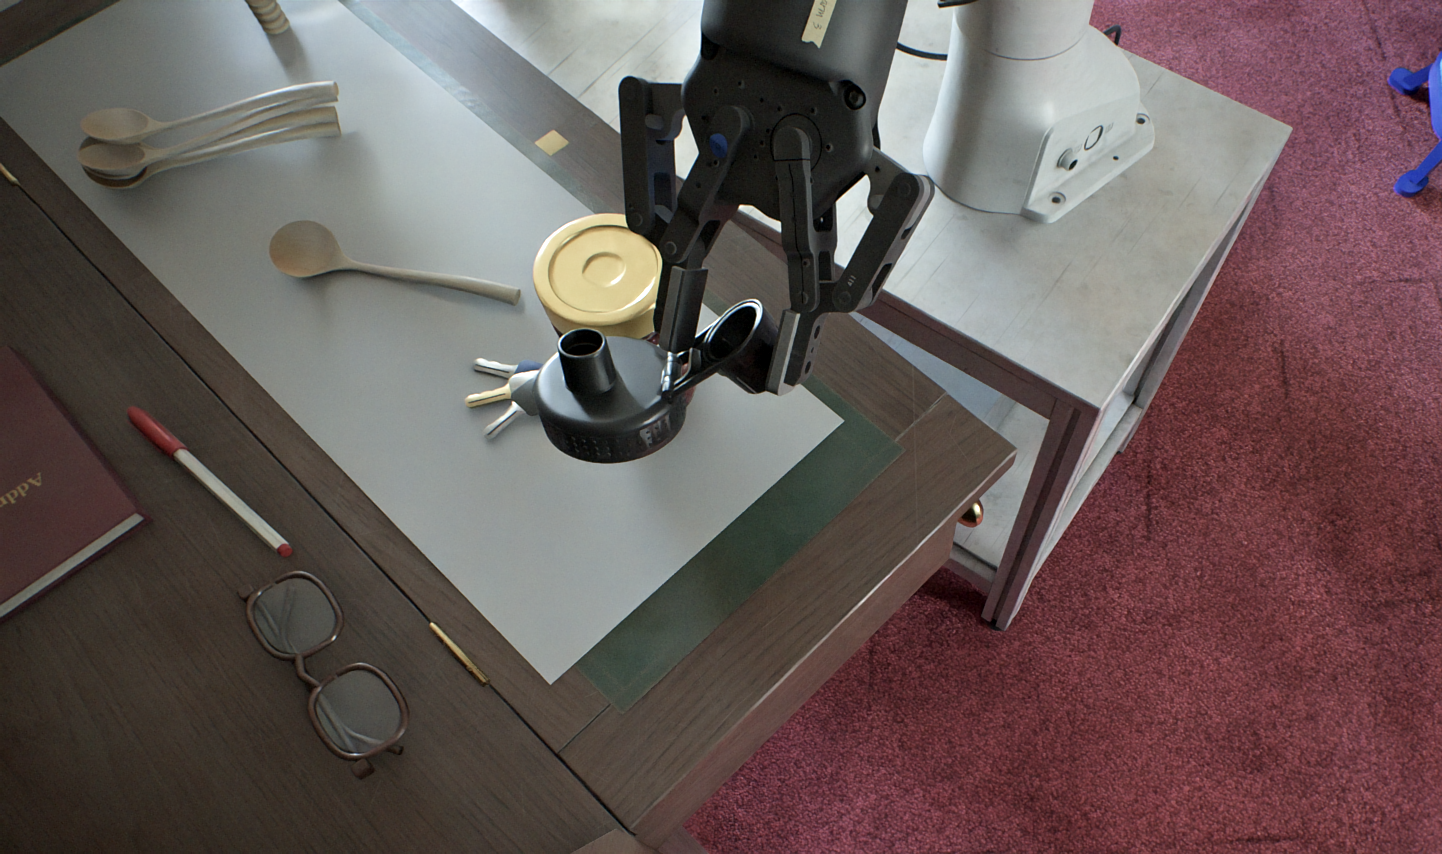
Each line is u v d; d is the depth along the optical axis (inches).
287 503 21.49
